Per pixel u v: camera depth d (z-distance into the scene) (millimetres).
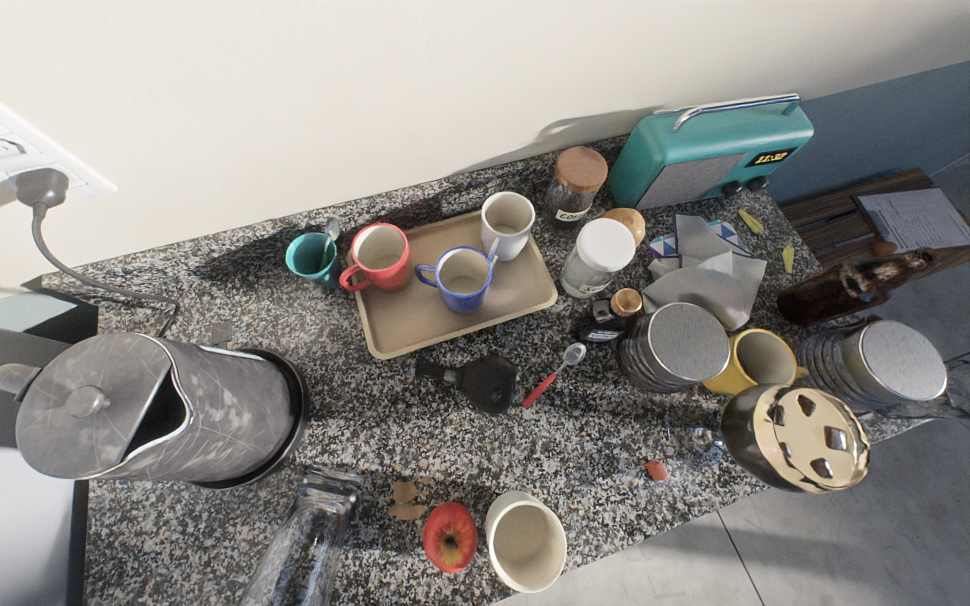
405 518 459
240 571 434
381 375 524
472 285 570
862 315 1503
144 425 423
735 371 457
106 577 429
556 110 508
